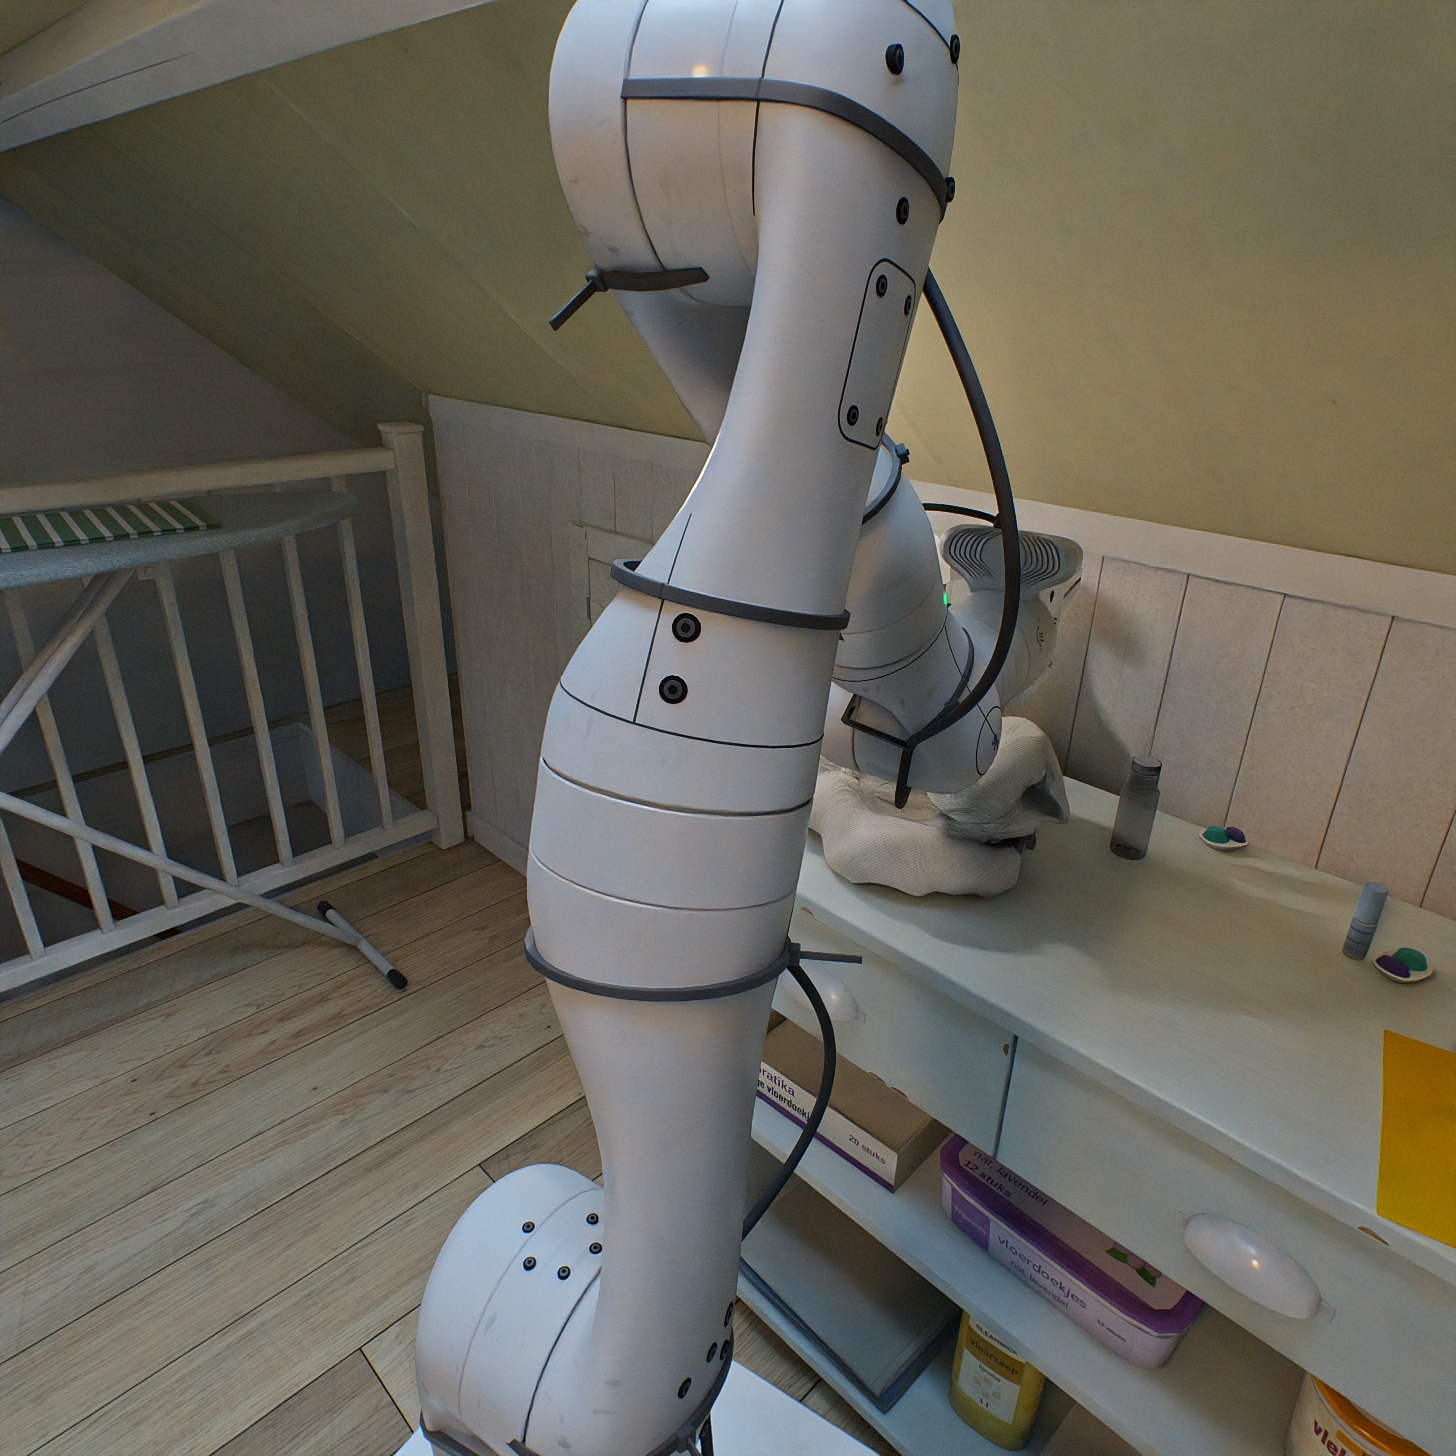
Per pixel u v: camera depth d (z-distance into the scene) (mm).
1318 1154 630
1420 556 829
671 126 258
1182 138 565
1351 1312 630
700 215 268
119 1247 1363
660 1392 326
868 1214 1009
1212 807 1046
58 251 2271
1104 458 931
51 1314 1274
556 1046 1737
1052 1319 910
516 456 1806
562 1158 1516
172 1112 1584
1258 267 626
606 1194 316
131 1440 1139
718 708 279
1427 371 637
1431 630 861
